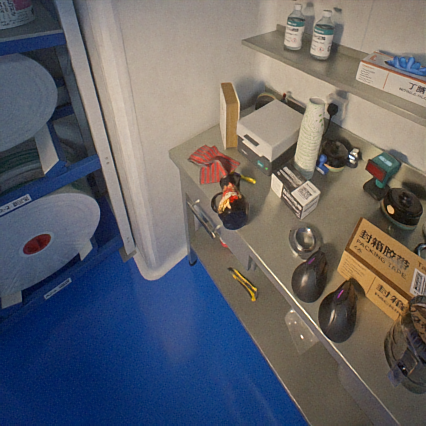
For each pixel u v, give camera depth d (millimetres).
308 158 889
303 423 948
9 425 907
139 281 1305
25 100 1050
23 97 1041
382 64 747
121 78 831
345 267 650
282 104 1095
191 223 1225
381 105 696
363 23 908
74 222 1157
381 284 585
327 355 961
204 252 1251
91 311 1191
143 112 936
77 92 1391
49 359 1051
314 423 823
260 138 897
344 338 548
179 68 982
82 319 1165
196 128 1170
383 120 952
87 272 1326
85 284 1281
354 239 652
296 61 890
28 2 859
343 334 547
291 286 640
